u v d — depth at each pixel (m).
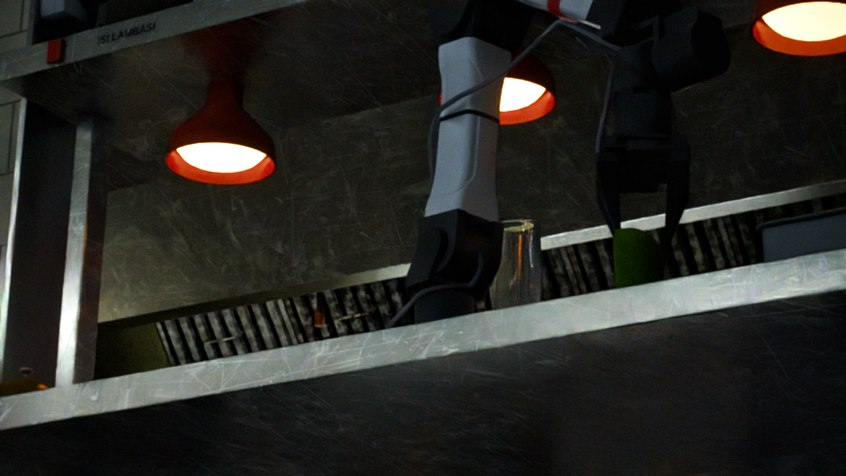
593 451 2.750
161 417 2.674
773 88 4.976
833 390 2.515
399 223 5.382
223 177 3.162
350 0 2.894
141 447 2.787
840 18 2.673
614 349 2.411
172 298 5.669
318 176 5.548
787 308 2.284
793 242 2.341
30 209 3.193
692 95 5.075
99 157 3.210
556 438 2.706
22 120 3.215
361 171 5.485
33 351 3.151
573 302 2.385
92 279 3.156
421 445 2.747
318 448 2.771
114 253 5.811
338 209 5.486
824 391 2.519
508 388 2.540
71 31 3.245
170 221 5.747
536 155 5.241
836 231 2.319
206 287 5.624
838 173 4.835
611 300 2.362
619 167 2.439
